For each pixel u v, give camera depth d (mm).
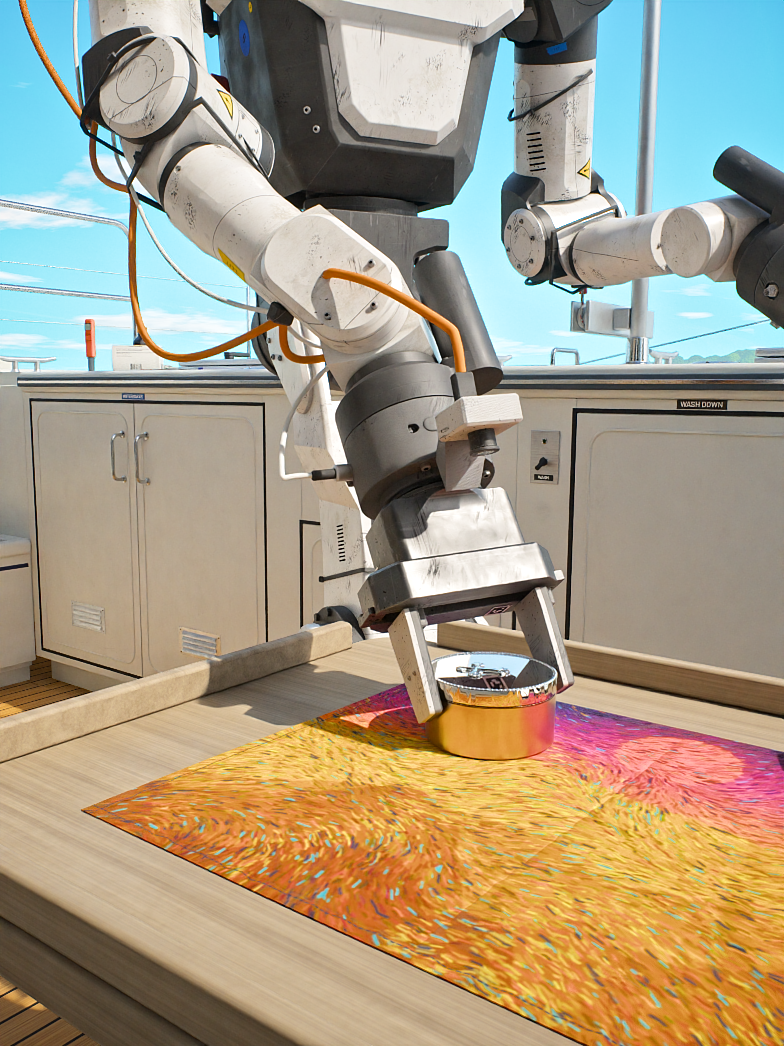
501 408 507
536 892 379
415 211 941
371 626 548
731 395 1530
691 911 365
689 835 429
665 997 313
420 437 556
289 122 848
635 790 477
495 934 349
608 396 1661
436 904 370
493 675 534
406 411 563
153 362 2764
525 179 1081
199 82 685
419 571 530
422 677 518
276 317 617
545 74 1014
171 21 732
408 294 594
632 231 982
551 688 523
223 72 1028
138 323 707
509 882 387
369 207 899
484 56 892
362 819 443
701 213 851
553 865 401
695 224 856
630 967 330
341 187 882
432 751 526
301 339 650
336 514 919
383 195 905
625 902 372
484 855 410
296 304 594
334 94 833
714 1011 307
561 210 1078
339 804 459
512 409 509
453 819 444
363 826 436
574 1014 305
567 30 969
